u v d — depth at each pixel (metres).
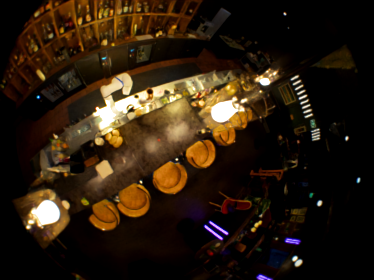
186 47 2.513
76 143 0.909
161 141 1.094
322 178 1.594
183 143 1.182
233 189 2.555
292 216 1.841
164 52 2.326
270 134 3.792
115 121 0.970
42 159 0.520
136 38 1.538
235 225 1.417
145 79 2.377
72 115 1.496
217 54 3.707
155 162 1.014
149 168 0.976
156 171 1.237
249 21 2.421
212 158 1.440
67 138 0.868
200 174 2.302
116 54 1.552
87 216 1.066
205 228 1.737
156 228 1.571
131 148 0.959
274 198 3.065
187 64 3.066
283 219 2.157
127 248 1.101
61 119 1.344
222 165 2.598
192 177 2.212
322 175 1.707
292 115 2.657
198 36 2.372
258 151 3.443
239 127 1.848
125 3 0.842
